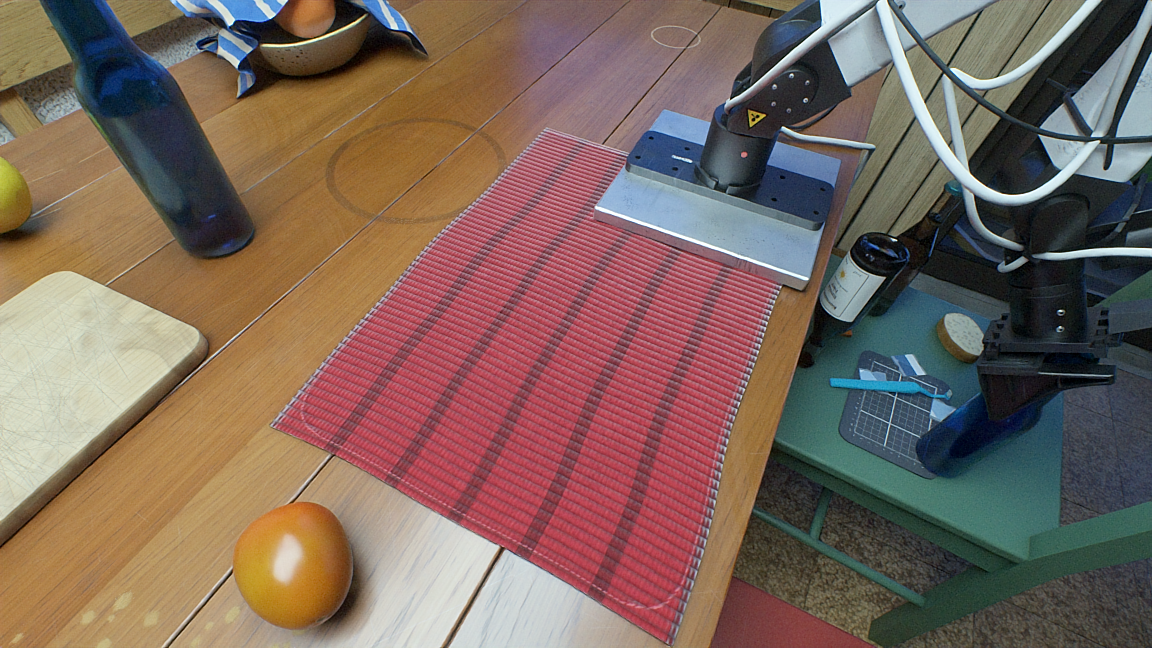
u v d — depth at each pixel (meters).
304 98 0.620
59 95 0.917
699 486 0.351
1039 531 0.653
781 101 0.421
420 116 0.609
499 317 0.432
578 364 0.408
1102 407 1.326
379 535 0.326
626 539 0.328
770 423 0.387
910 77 0.335
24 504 0.314
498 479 0.348
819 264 0.492
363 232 0.488
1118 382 1.376
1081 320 0.502
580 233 0.499
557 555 0.321
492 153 0.572
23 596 0.297
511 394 0.389
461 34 0.739
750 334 0.432
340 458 0.355
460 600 0.306
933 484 0.684
